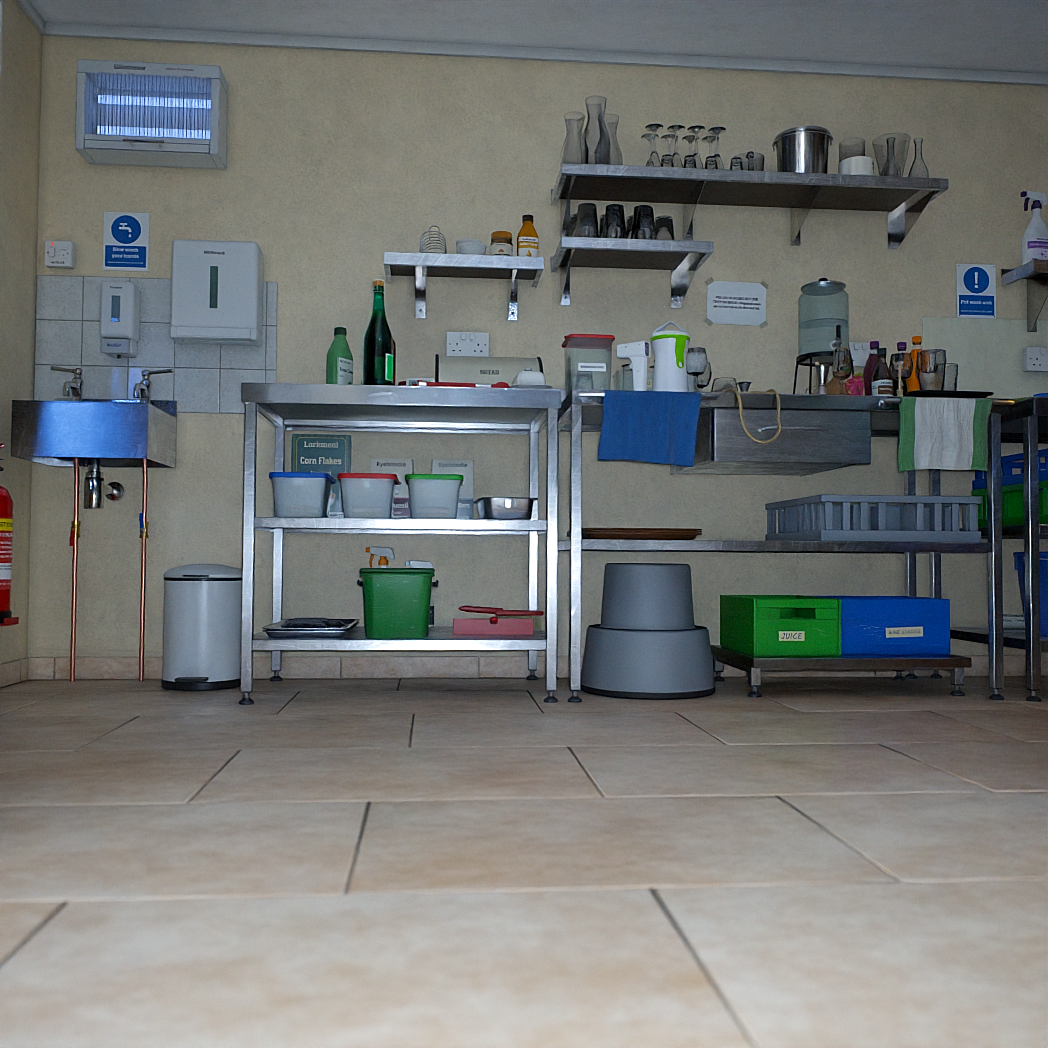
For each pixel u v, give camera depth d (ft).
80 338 10.909
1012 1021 2.895
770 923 3.664
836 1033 2.813
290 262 11.156
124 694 9.673
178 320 10.640
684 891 4.012
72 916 3.688
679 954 3.369
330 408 10.130
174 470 10.966
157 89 10.998
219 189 11.117
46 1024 2.835
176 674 9.989
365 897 3.916
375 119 11.296
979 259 11.865
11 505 8.994
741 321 11.579
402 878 4.152
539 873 4.230
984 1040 2.779
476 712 8.691
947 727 8.049
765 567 11.506
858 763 6.588
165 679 10.090
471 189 11.364
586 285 11.440
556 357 11.380
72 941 3.448
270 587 11.011
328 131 11.245
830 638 9.924
